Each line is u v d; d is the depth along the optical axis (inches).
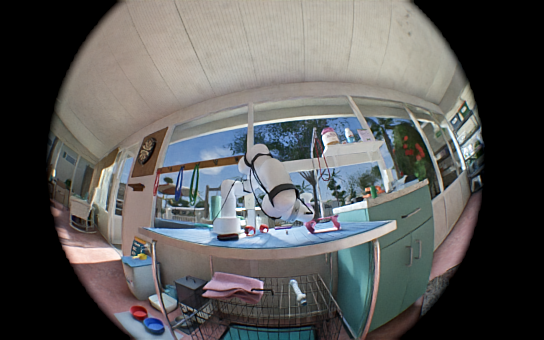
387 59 33.14
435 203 20.67
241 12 25.78
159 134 58.53
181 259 31.53
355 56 38.79
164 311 6.88
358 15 19.40
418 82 33.96
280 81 56.11
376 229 8.42
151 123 68.35
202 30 29.78
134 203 43.18
